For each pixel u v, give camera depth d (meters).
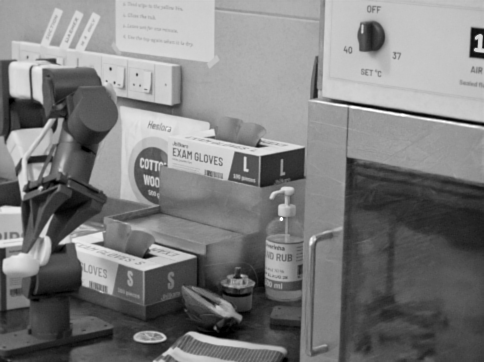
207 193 2.454
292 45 2.560
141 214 2.512
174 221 2.485
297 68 2.560
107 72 2.888
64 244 2.052
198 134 2.547
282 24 2.570
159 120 2.788
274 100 2.612
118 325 2.169
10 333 2.086
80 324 2.137
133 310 2.211
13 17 3.130
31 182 1.855
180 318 2.212
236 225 2.415
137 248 2.287
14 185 2.896
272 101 2.615
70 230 1.838
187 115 2.782
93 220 2.795
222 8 2.671
